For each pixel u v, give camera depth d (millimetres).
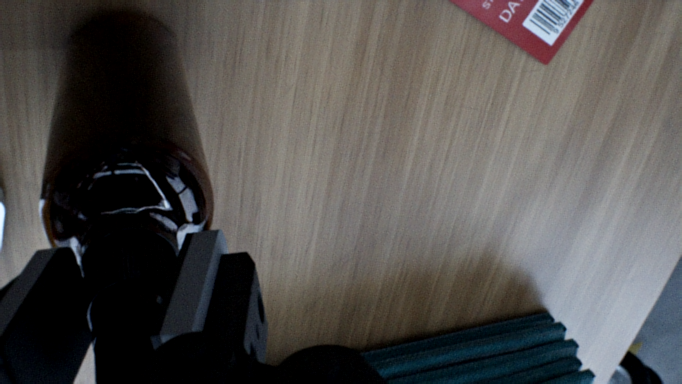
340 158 277
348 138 272
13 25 206
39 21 208
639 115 312
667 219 369
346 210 294
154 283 132
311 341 338
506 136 295
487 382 341
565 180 322
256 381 91
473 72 270
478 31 259
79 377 310
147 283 132
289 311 321
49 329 117
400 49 254
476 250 333
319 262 307
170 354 91
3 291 123
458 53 263
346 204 292
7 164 235
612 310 407
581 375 341
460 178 302
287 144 266
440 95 272
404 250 318
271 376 92
